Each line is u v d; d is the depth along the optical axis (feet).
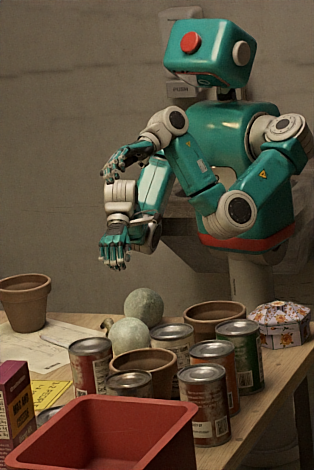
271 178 8.364
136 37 12.736
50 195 13.616
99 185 13.363
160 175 9.100
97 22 12.846
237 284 9.195
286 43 12.182
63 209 13.605
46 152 13.486
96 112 13.135
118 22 12.762
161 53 12.362
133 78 12.874
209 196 8.139
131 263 13.485
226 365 7.215
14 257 14.006
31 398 6.840
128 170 13.188
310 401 8.489
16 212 13.833
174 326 7.718
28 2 13.067
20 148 13.589
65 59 13.095
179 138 8.144
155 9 12.577
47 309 14.039
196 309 8.125
